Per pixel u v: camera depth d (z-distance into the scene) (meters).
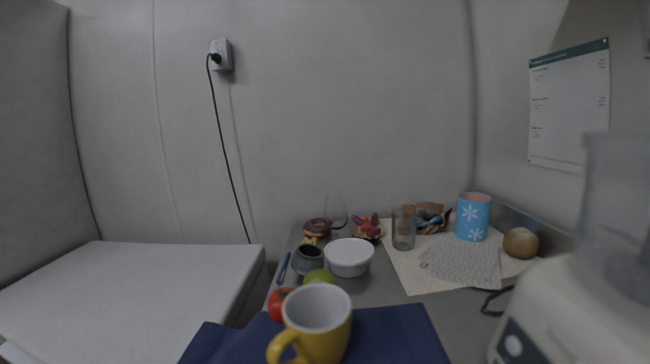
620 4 0.178
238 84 0.708
